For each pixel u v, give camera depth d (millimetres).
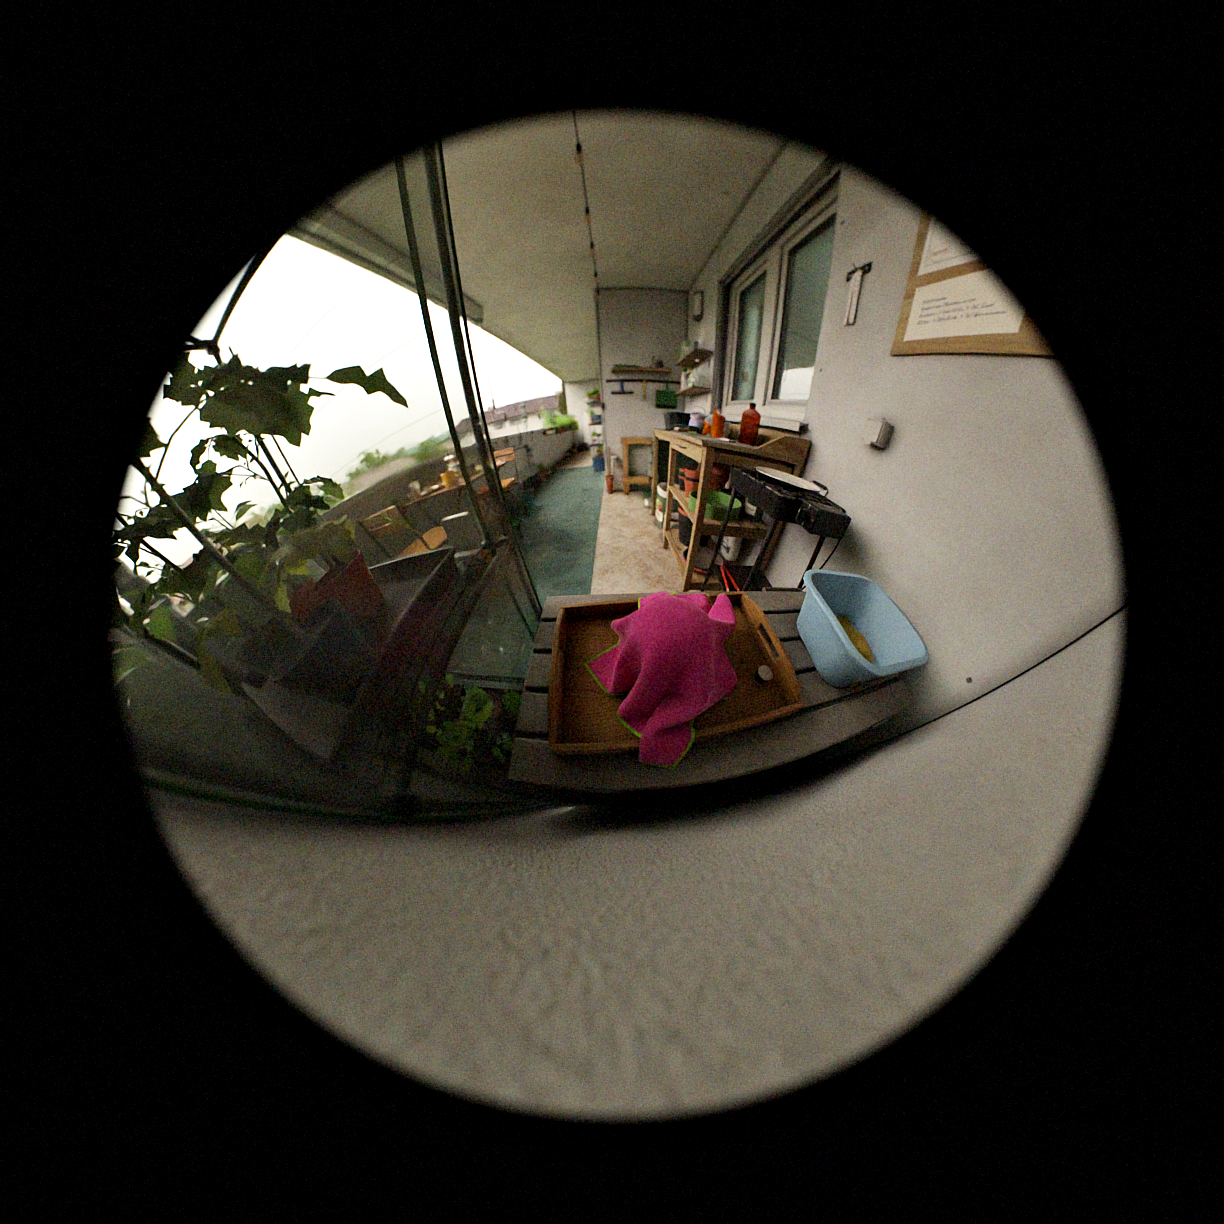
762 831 143
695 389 1273
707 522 908
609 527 1953
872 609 385
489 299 720
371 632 235
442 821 149
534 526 2072
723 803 387
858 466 399
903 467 253
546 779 279
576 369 3647
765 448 618
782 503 460
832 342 252
